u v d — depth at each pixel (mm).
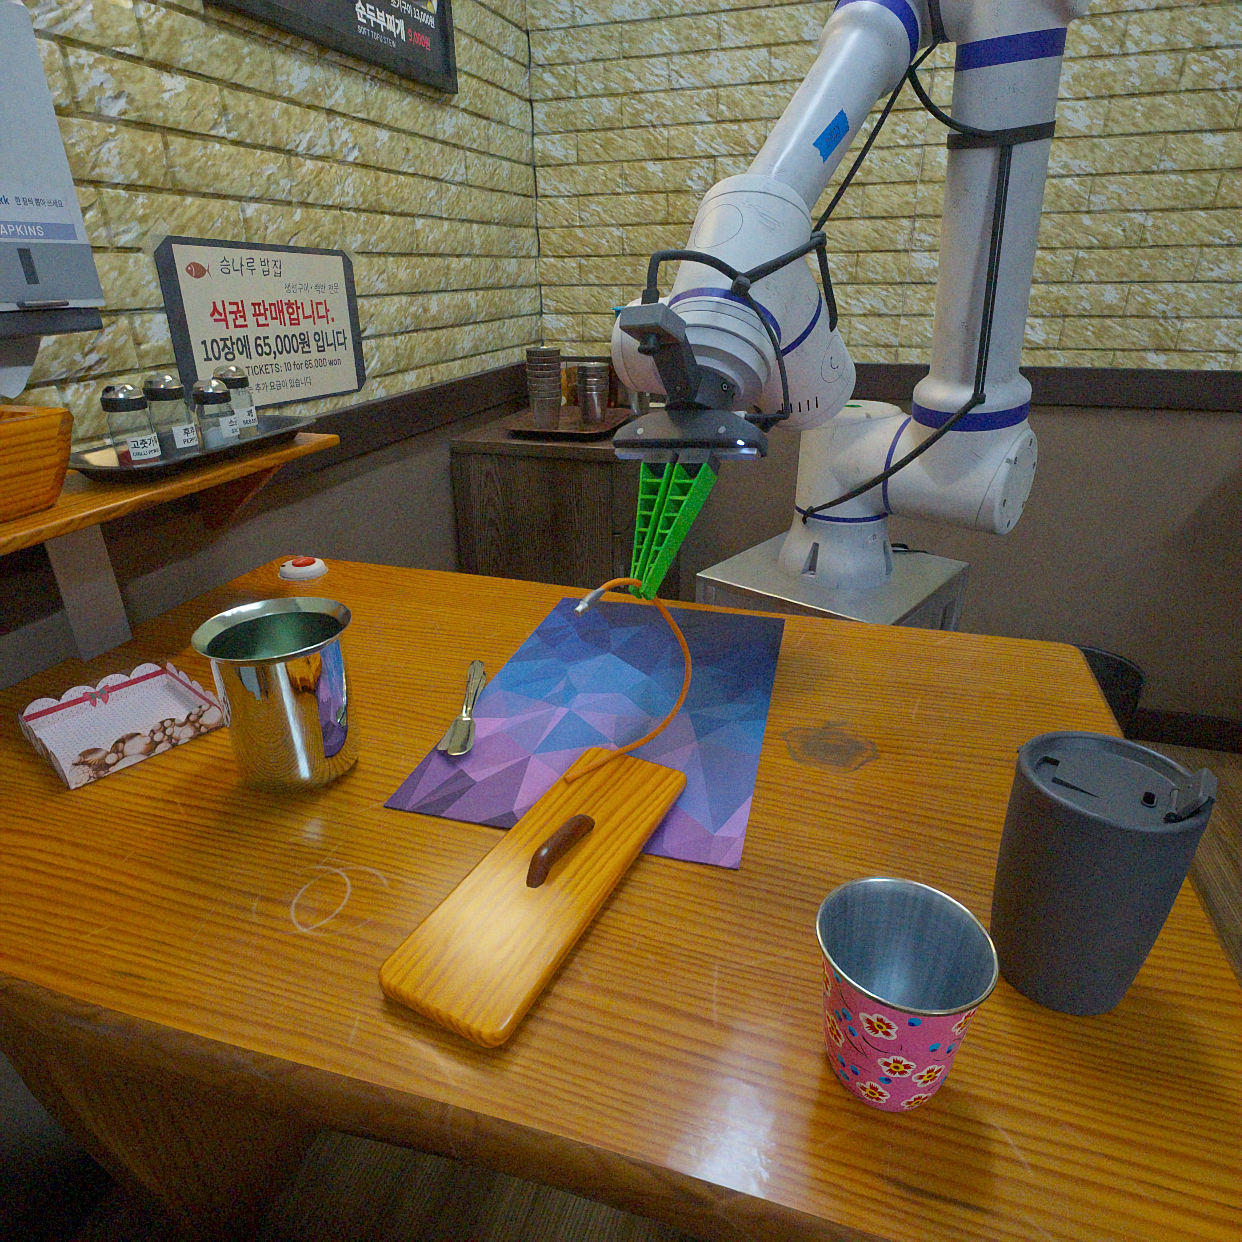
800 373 713
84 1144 790
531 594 1028
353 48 1222
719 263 586
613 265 1943
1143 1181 365
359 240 1320
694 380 601
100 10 860
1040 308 1704
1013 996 457
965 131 931
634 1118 394
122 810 624
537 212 1948
